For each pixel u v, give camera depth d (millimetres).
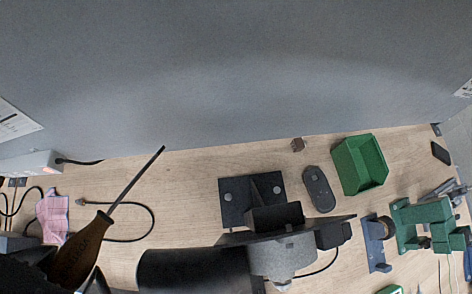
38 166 224
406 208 310
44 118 166
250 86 208
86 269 84
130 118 224
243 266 126
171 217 339
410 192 369
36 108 144
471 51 122
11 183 311
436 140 457
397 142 440
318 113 290
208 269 124
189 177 379
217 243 125
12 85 97
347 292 270
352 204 359
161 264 125
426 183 380
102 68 137
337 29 137
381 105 284
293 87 219
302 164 401
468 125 543
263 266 140
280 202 356
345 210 354
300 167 397
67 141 236
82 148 271
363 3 106
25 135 180
